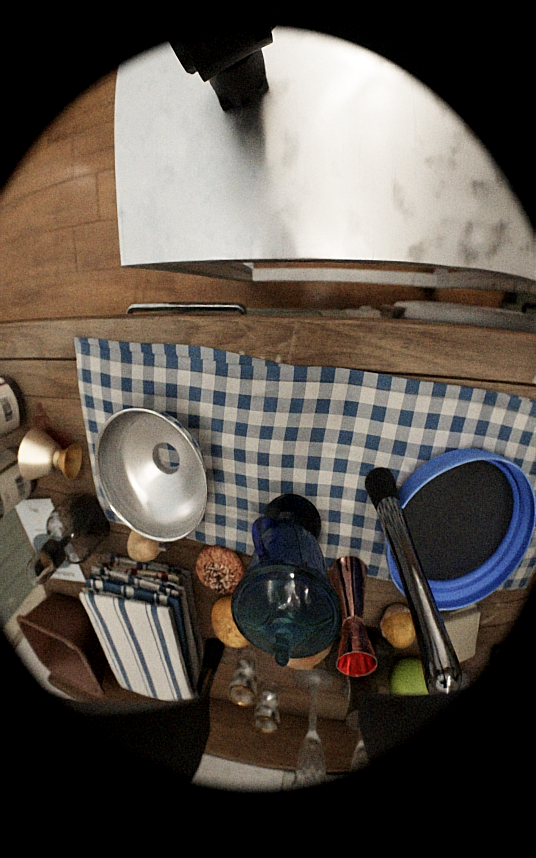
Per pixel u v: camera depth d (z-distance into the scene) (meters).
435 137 0.240
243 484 0.346
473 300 1.002
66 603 0.476
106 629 0.390
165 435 0.325
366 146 0.256
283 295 1.128
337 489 0.326
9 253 1.281
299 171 0.274
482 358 0.260
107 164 1.087
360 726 0.075
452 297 1.015
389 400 0.286
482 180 0.241
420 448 0.295
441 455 0.287
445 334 0.261
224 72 0.211
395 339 0.271
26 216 1.209
